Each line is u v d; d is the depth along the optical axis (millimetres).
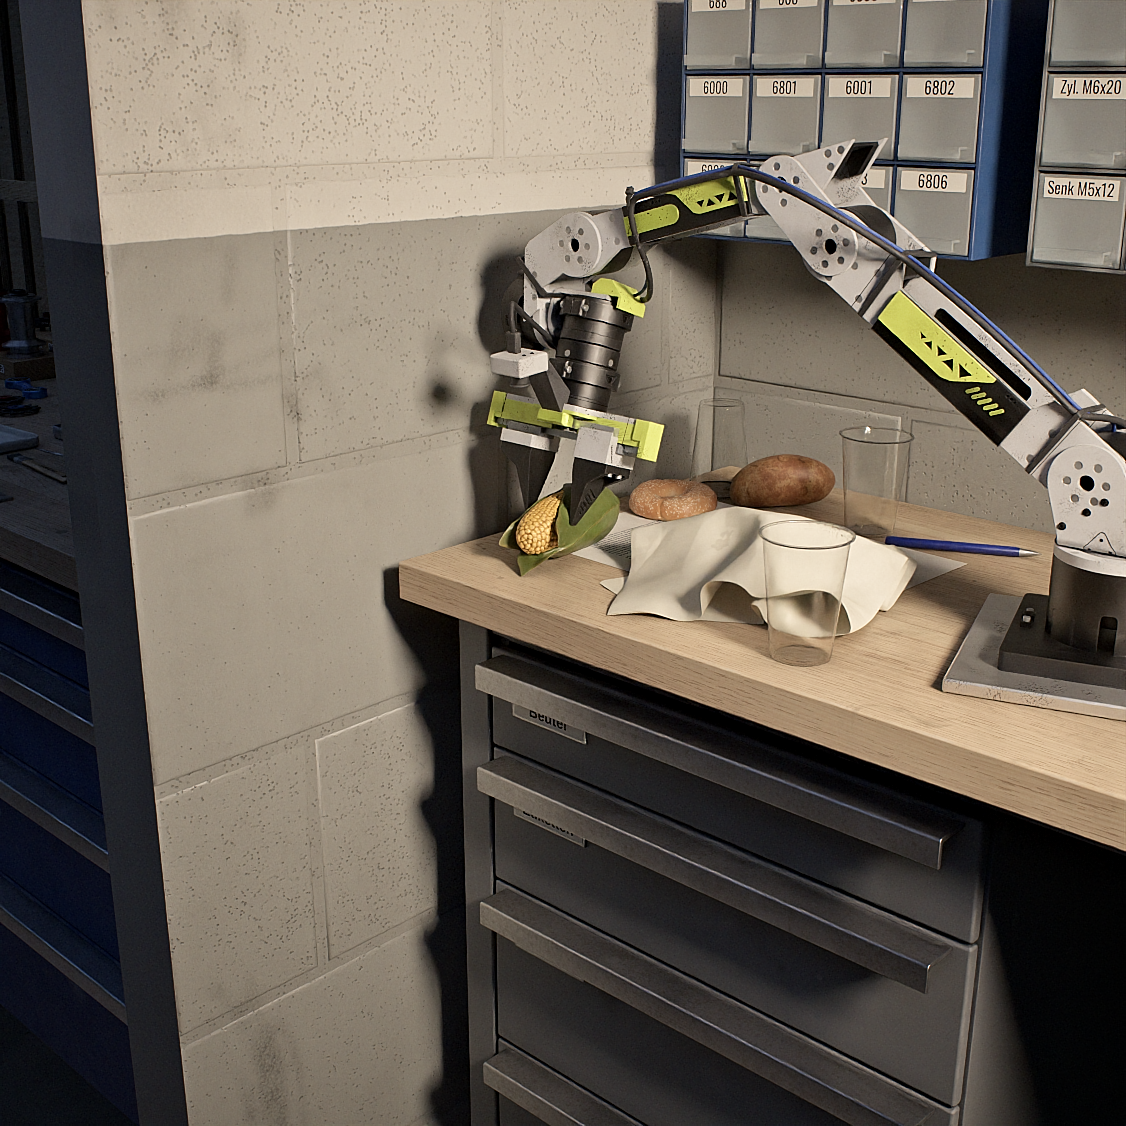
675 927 1234
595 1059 1350
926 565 1303
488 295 1368
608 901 1287
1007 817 1017
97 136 1048
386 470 1321
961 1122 1085
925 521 1441
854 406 1532
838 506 1493
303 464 1253
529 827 1340
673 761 1144
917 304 1068
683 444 1637
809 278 1532
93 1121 1912
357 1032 1452
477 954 1442
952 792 1015
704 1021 1187
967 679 1020
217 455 1184
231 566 1218
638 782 1226
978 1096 1096
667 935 1243
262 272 1178
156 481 1147
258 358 1193
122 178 1072
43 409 1954
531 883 1357
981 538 1385
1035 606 1122
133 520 1139
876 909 1080
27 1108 1935
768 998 1177
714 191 1144
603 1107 1356
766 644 1116
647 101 1472
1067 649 1035
